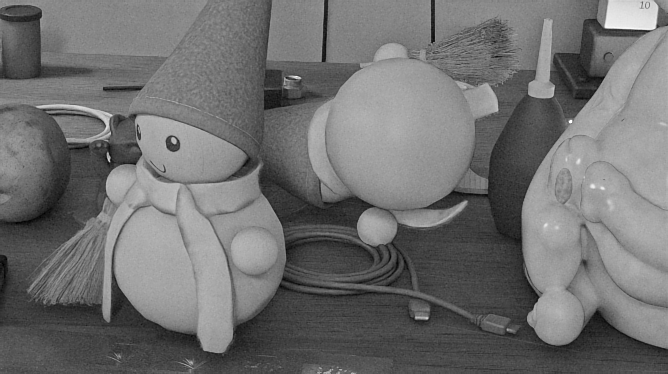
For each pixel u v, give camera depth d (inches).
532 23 51.73
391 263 34.52
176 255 29.55
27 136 35.12
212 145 29.11
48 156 35.24
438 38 51.80
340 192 36.55
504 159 36.22
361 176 34.37
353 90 34.52
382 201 34.79
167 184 29.47
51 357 30.11
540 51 35.80
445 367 30.57
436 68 35.21
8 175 34.74
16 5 47.32
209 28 29.80
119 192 31.79
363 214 35.64
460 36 36.14
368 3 51.25
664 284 29.64
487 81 36.19
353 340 31.49
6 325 31.35
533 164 35.86
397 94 33.97
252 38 29.95
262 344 31.12
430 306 32.71
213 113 28.92
